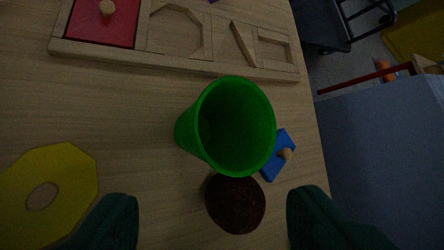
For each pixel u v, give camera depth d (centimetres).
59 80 19.8
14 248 13.5
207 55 28.8
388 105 46.7
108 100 21.6
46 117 18.0
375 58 250.4
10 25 19.2
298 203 6.4
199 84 28.3
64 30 20.4
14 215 14.0
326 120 60.9
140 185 19.7
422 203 39.5
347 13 258.7
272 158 27.8
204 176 23.5
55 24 20.1
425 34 261.9
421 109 41.1
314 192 6.4
